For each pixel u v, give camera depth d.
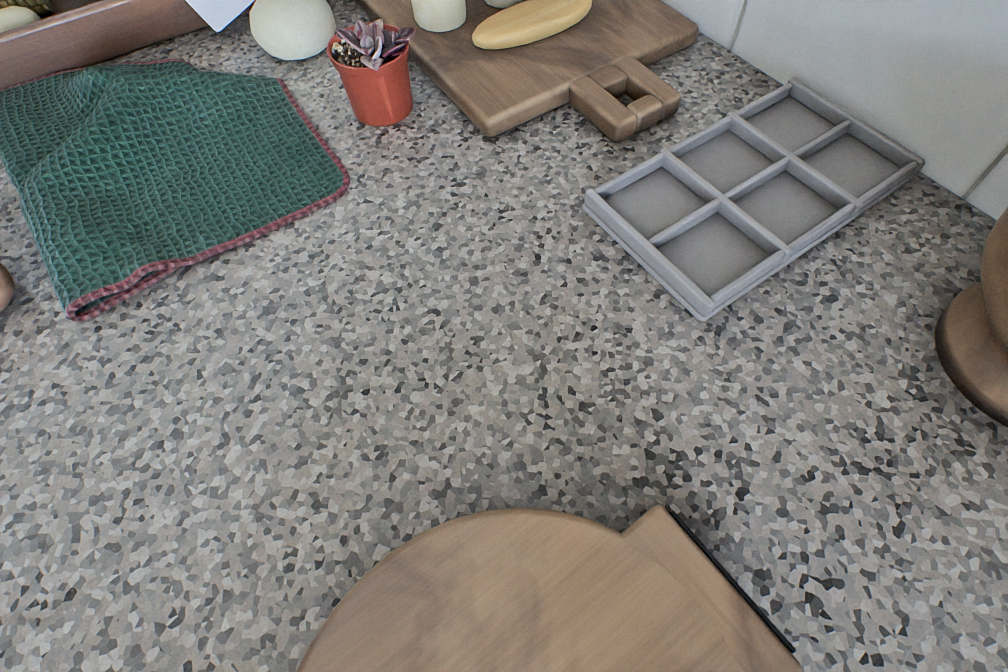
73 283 0.331
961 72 0.337
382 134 0.416
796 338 0.315
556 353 0.314
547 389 0.302
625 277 0.340
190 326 0.330
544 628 0.206
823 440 0.283
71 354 0.322
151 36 0.479
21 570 0.260
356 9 0.508
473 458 0.283
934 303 0.324
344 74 0.387
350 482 0.278
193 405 0.303
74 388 0.310
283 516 0.270
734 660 0.199
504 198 0.378
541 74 0.420
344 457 0.285
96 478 0.283
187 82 0.421
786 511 0.265
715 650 0.201
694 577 0.214
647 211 0.362
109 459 0.288
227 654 0.240
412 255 0.354
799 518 0.263
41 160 0.376
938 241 0.349
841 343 0.312
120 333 0.329
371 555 0.260
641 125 0.402
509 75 0.421
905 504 0.265
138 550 0.264
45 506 0.276
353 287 0.342
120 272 0.337
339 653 0.203
